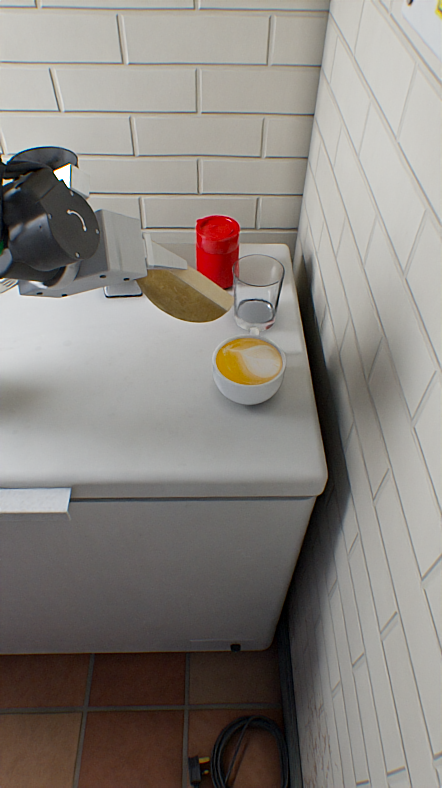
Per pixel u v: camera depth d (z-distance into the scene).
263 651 1.312
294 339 0.826
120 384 0.758
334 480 0.774
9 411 0.722
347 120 0.696
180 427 0.709
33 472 0.660
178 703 1.234
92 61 0.845
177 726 1.205
